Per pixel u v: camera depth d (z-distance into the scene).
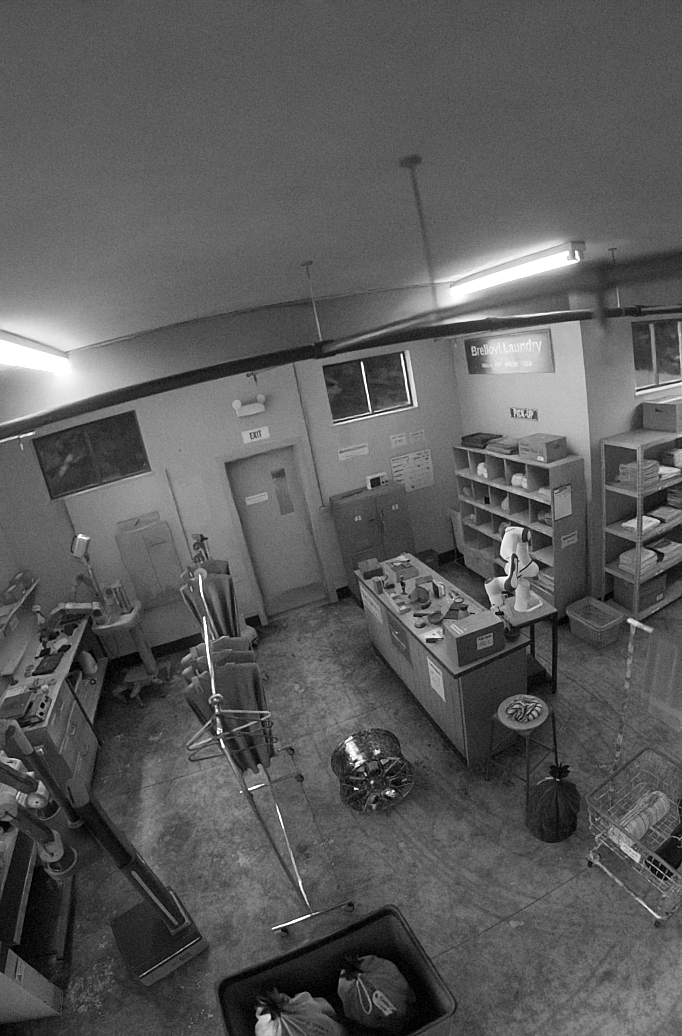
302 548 5.827
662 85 0.613
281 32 0.447
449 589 3.874
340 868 2.555
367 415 5.670
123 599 4.291
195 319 2.710
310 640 5.220
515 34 0.492
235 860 2.689
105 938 2.138
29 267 1.030
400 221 1.490
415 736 3.567
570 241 2.140
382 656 4.552
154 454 4.810
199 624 3.725
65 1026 1.584
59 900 2.379
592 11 0.427
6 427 1.603
